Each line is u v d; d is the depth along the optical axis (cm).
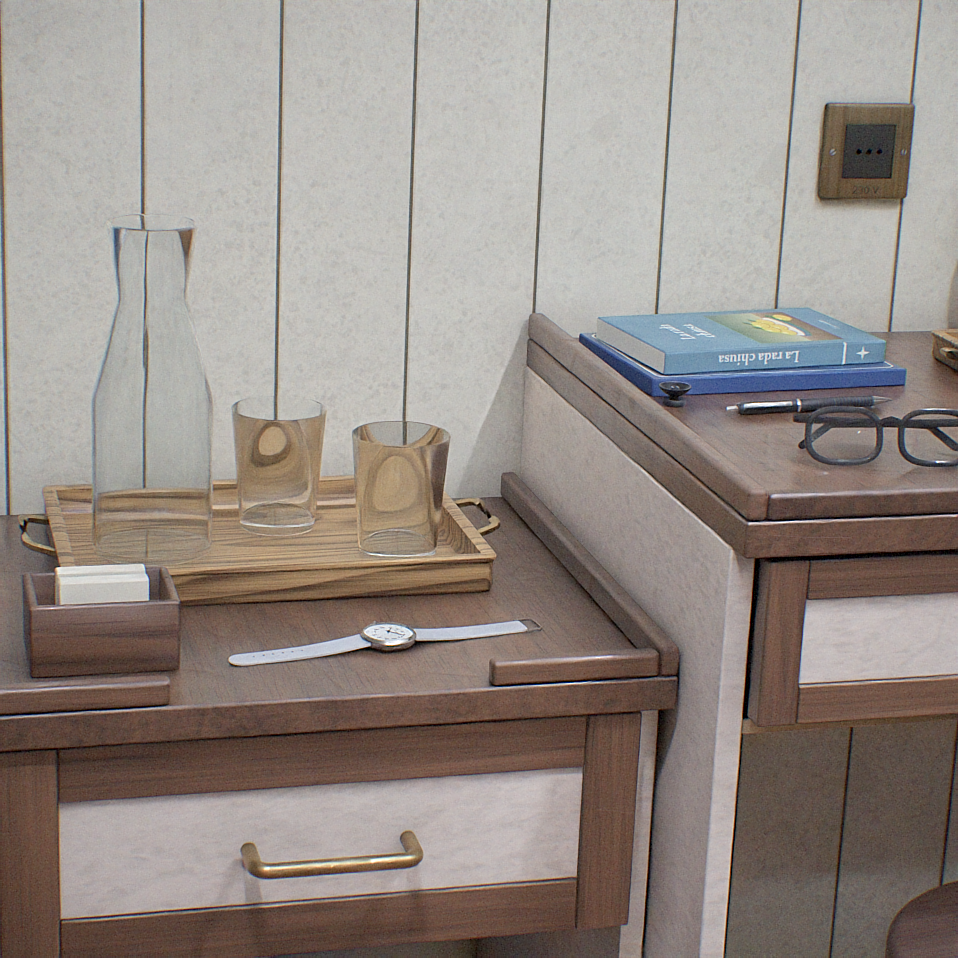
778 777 209.3
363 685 150.5
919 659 149.4
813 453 155.4
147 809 148.6
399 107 182.0
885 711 149.5
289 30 178.0
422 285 186.8
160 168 178.5
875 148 192.5
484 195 185.9
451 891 155.8
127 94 176.2
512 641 159.7
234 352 184.3
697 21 186.3
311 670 152.8
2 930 148.0
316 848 152.6
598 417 171.6
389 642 156.0
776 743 208.1
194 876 150.9
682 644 154.9
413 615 164.0
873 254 196.4
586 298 190.8
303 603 165.5
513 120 184.7
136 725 145.4
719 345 175.9
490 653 157.3
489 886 156.6
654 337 177.7
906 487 145.1
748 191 191.7
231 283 182.6
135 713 145.1
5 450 181.8
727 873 152.3
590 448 173.8
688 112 188.3
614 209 189.1
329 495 186.4
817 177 193.0
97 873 149.0
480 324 189.1
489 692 151.2
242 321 183.8
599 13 184.0
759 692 146.7
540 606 167.0
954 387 179.4
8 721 143.1
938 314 199.7
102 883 149.3
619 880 158.9
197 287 182.0
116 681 144.7
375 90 181.1
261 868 147.5
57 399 181.7
